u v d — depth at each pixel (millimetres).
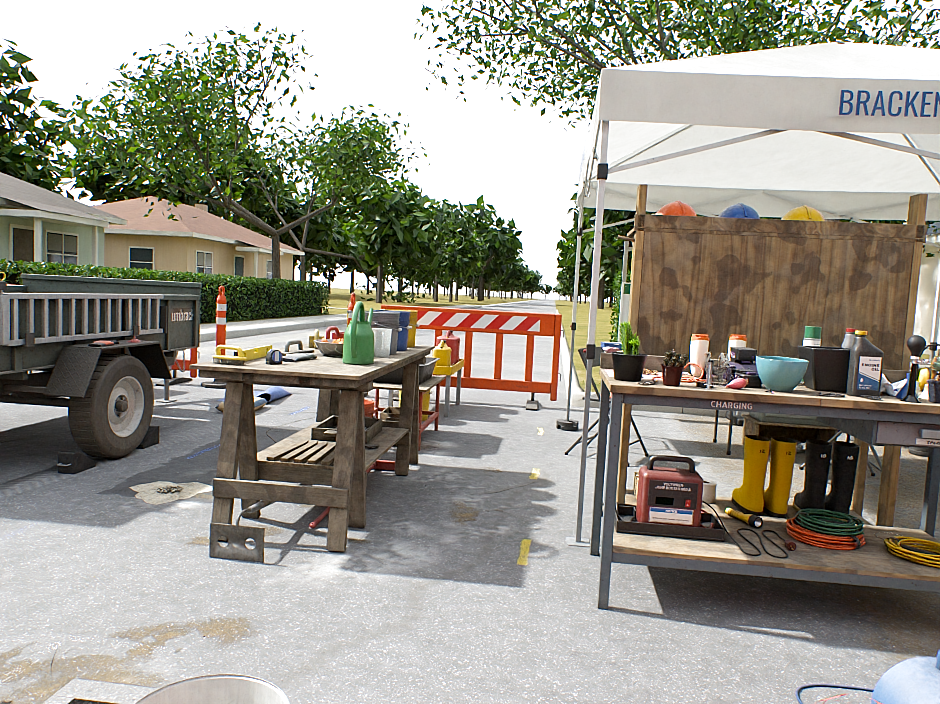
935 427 2544
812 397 2543
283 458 3491
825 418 3016
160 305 5335
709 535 2821
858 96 3076
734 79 3148
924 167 5621
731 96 3152
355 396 3203
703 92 3163
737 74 3147
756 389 2700
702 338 2894
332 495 3135
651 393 2606
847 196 6007
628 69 3212
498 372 7626
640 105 3194
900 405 2509
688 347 3386
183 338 5697
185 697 1425
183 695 1422
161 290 5896
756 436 3600
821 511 3023
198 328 5875
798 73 3447
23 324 3966
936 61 3922
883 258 3255
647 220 3361
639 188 3355
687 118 3171
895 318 3269
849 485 3436
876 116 3094
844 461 3432
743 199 6107
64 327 4301
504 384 7622
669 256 3363
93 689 2010
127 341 4654
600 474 3232
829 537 2801
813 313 3309
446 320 7639
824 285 3293
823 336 3312
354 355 3377
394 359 3757
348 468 3169
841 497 3450
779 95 3133
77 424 4253
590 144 3953
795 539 2894
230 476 3221
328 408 4577
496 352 7612
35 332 4062
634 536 2829
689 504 2824
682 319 3379
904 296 3257
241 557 2995
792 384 2633
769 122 3145
